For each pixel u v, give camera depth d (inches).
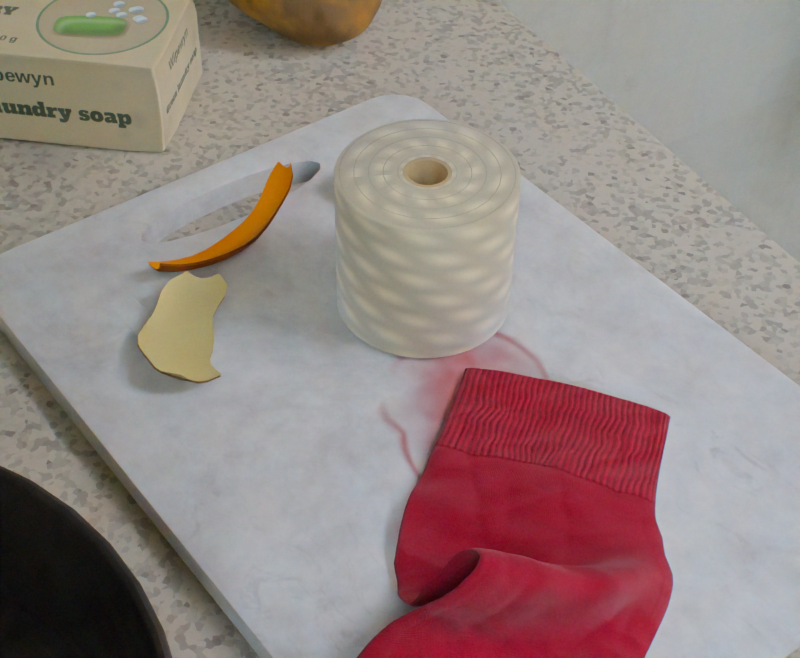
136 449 18.29
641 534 17.27
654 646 16.23
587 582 15.69
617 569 16.17
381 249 18.25
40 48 22.66
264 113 24.49
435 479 17.79
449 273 18.39
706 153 43.11
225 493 17.78
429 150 19.09
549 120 24.45
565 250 21.29
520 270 20.94
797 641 16.48
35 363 19.48
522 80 25.33
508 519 17.31
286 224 21.64
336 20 24.96
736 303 21.11
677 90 40.50
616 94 39.28
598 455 18.11
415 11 26.99
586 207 22.72
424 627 15.67
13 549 16.40
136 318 20.08
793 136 44.83
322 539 17.28
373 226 18.06
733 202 45.51
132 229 21.51
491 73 25.48
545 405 18.73
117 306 20.26
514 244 19.31
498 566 15.15
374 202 18.26
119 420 18.65
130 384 19.14
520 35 26.42
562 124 24.37
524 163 23.55
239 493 17.78
